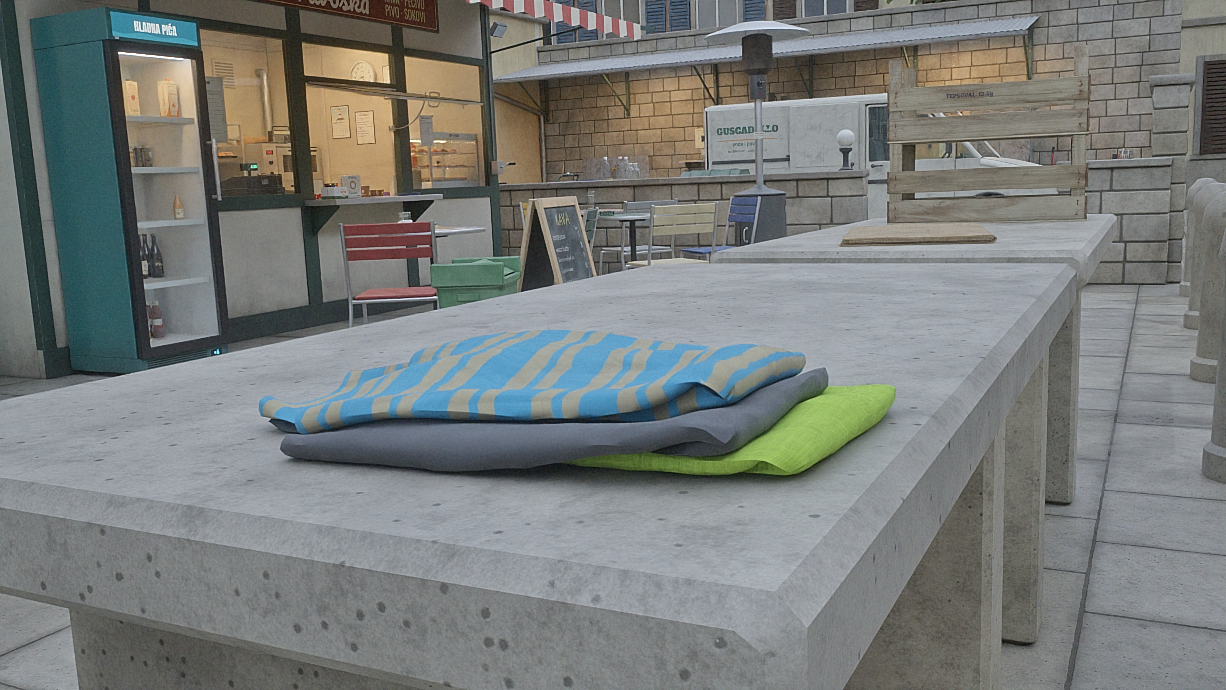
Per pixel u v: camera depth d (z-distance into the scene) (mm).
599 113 17876
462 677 443
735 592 390
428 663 450
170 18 5690
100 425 716
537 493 518
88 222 5644
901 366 813
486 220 9532
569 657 416
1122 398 4275
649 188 9871
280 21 7223
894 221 2892
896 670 1533
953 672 1495
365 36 7995
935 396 701
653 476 539
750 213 7497
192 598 513
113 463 611
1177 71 13944
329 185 8108
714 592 393
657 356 647
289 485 550
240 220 6980
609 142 17875
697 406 549
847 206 9051
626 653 404
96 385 873
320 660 487
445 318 1226
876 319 1075
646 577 407
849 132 8977
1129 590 2365
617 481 533
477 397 574
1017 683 1962
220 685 727
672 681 396
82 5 5908
